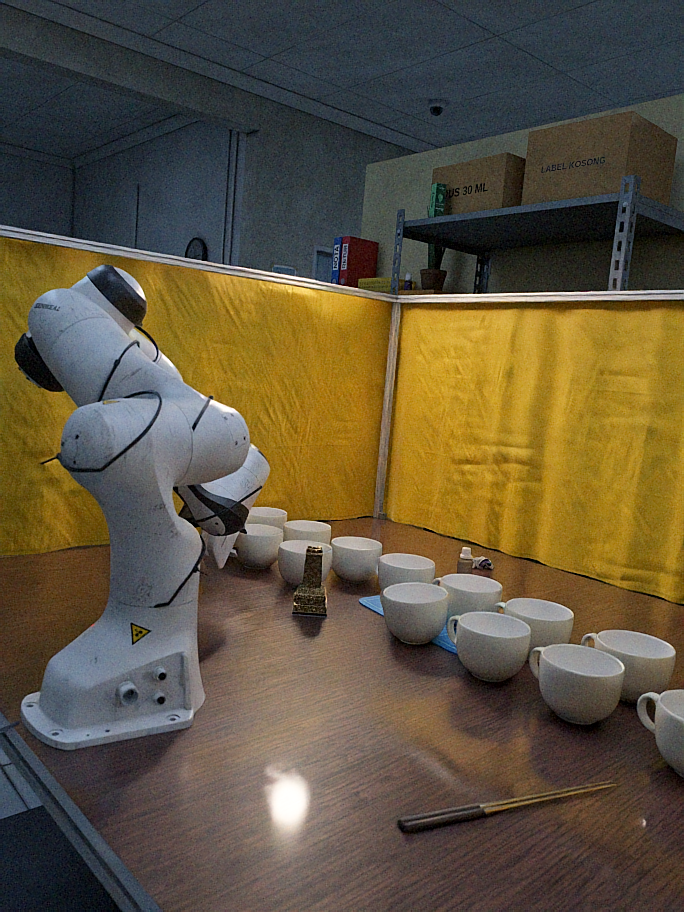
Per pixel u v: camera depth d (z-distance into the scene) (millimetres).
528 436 1839
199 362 1756
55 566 1478
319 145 5090
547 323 1798
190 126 5441
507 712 996
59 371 948
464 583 1359
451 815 740
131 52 4169
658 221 2198
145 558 874
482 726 950
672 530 1589
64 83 5003
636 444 1633
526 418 1843
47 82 5010
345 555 1497
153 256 1615
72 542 1628
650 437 1608
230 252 5045
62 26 3916
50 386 1099
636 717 1012
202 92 4480
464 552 1588
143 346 1210
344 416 2101
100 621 912
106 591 1353
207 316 1753
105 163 6607
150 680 879
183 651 897
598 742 933
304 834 704
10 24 3756
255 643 1164
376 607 1377
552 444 1807
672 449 1584
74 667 860
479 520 1974
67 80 4941
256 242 4881
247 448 967
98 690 846
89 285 1080
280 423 1946
